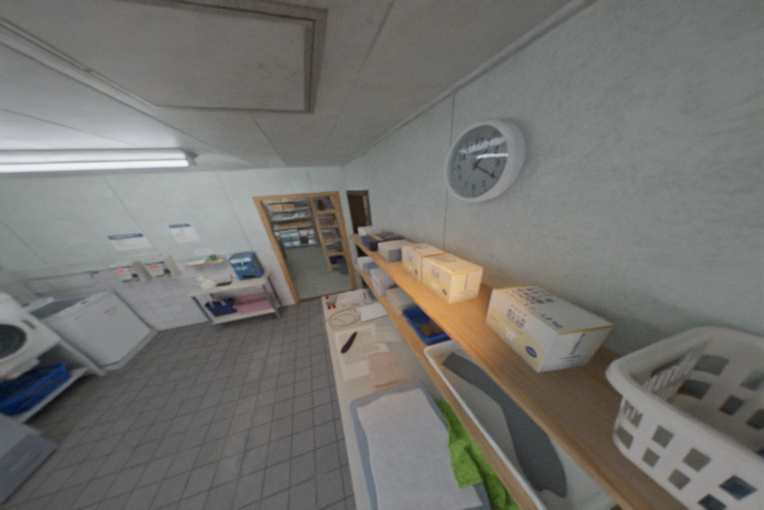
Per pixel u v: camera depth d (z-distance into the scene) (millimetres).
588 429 288
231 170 2162
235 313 2700
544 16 355
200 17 309
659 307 338
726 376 271
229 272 2659
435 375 686
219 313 2623
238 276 2506
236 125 802
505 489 663
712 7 238
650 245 329
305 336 2446
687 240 295
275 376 1939
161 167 1694
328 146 1307
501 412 563
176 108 607
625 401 245
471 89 558
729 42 234
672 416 181
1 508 1197
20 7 275
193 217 2269
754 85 228
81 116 629
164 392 1852
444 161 734
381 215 1540
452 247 821
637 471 245
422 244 831
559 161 414
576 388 344
